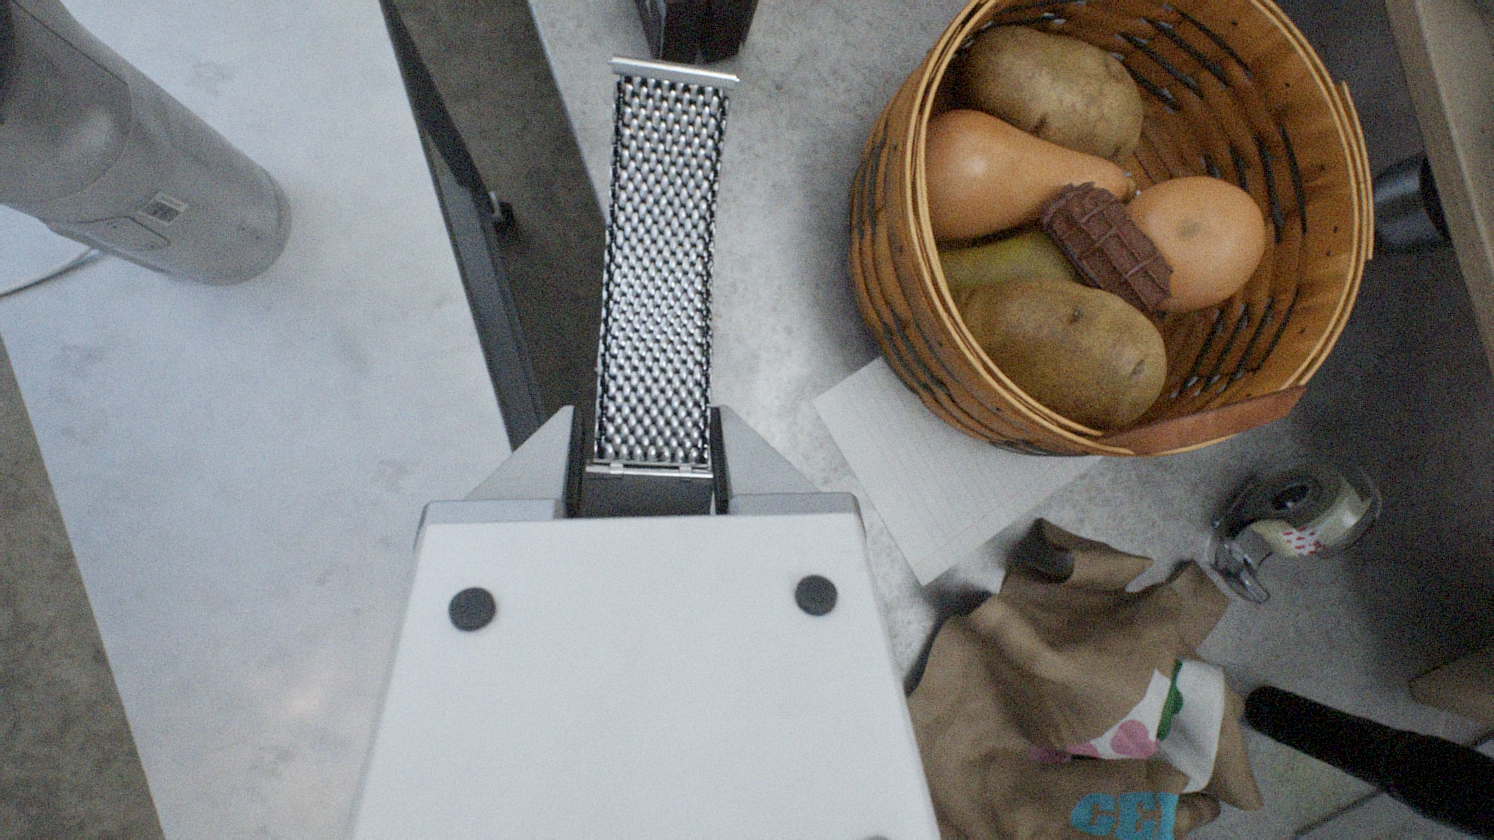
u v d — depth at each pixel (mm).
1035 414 342
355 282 531
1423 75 373
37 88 297
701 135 159
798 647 102
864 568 112
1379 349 498
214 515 513
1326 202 381
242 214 461
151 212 394
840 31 433
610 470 156
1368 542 494
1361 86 498
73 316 500
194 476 511
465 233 947
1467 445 509
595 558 109
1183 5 378
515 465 147
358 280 531
